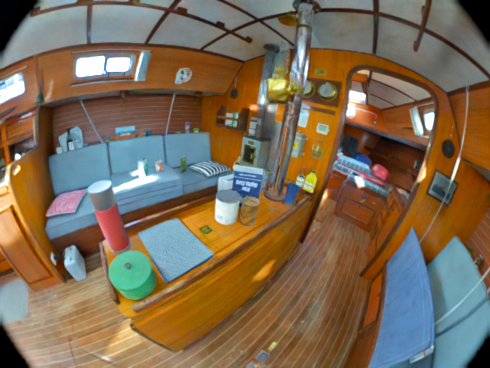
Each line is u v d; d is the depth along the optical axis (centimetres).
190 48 111.5
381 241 119.3
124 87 108.1
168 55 107.5
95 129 118.3
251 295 91.7
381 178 207.7
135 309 25.9
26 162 34.3
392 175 212.5
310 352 62.3
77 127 103.9
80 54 46.4
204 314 50.8
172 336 39.5
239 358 59.4
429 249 69.4
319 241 169.5
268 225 67.0
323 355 58.6
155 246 49.1
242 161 166.0
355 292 105.0
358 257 146.4
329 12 45.1
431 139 59.3
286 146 82.3
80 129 113.1
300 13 48.1
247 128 175.9
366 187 183.3
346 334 70.2
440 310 26.7
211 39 100.5
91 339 34.7
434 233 66.2
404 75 58.5
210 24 71.6
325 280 120.0
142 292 30.7
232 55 136.0
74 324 34.7
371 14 30.2
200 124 230.3
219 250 55.0
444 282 38.1
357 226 203.3
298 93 69.5
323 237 176.6
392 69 63.8
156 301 30.9
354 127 321.1
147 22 56.5
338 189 261.3
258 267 72.7
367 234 187.4
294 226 91.7
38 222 44.8
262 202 90.6
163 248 49.3
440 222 61.7
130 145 146.4
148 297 32.4
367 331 58.3
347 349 58.6
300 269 131.6
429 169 66.0
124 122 156.3
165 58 108.7
